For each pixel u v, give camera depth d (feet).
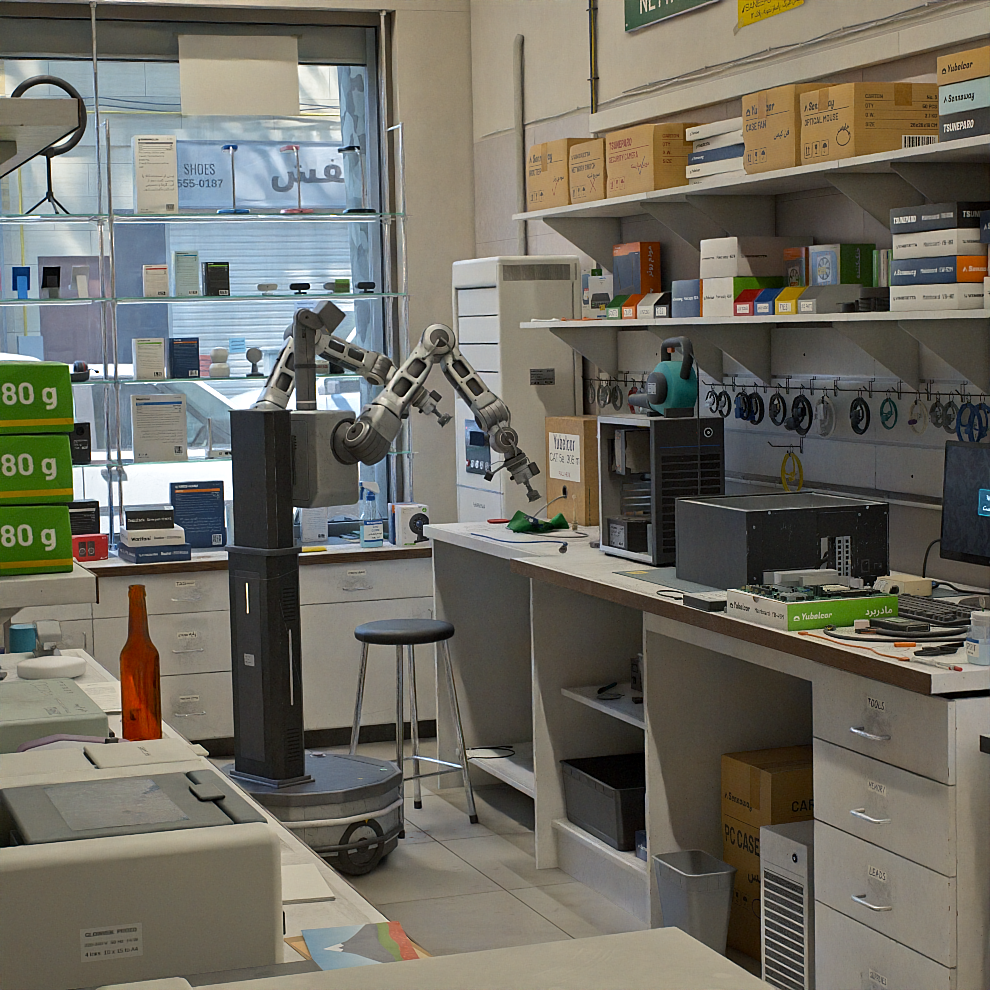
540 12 24.672
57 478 5.108
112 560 24.795
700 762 17.058
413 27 26.742
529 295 23.384
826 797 14.032
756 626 14.569
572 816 19.189
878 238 17.602
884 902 13.368
